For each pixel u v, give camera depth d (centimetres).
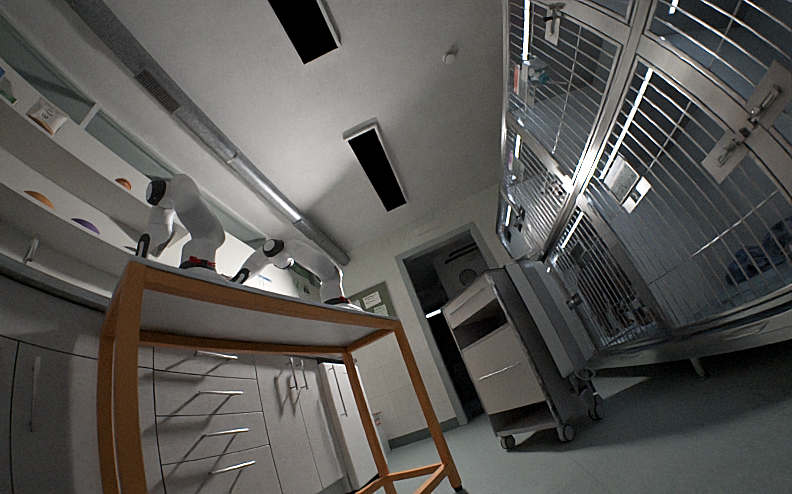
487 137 276.3
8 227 48.8
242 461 77.4
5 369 22.4
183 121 136.6
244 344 89.8
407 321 312.1
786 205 53.6
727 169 40.2
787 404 26.6
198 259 67.1
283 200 232.2
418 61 182.3
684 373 85.1
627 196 79.6
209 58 126.3
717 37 42.1
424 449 203.8
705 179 90.6
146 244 86.3
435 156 276.8
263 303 67.2
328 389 156.5
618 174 79.1
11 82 44.7
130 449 25.5
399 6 142.9
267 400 107.1
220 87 144.7
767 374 40.7
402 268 339.8
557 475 71.5
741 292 45.4
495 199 348.3
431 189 321.0
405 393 279.6
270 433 98.2
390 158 258.8
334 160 236.8
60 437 28.9
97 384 42.0
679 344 73.8
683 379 80.8
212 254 74.6
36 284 35.0
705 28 43.8
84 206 90.0
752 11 35.0
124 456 24.1
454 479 95.8
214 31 114.8
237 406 89.5
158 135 147.9
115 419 26.4
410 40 166.1
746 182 69.5
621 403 101.5
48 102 63.0
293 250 137.7
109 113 114.5
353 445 147.2
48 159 65.0
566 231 144.4
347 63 166.9
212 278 56.4
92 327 48.8
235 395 91.4
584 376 119.2
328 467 120.3
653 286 86.8
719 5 36.4
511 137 157.8
